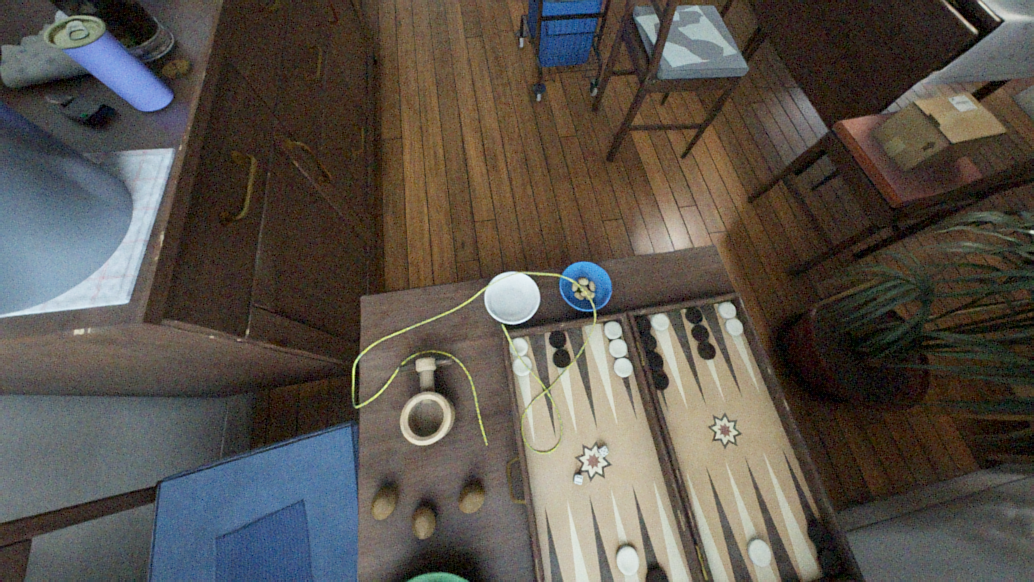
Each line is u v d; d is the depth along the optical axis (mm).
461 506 458
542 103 1707
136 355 495
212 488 613
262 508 607
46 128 433
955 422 1249
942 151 980
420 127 1583
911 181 1051
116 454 698
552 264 1365
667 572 463
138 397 756
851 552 469
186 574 566
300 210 745
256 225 585
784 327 1335
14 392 553
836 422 1214
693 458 520
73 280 352
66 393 617
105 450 681
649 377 539
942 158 1038
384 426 510
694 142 1529
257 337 547
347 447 656
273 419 1076
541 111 1685
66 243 333
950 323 1408
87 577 625
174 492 608
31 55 450
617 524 479
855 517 1047
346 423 676
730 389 565
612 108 1732
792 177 1650
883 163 1071
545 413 528
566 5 1387
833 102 1353
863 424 1219
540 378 548
